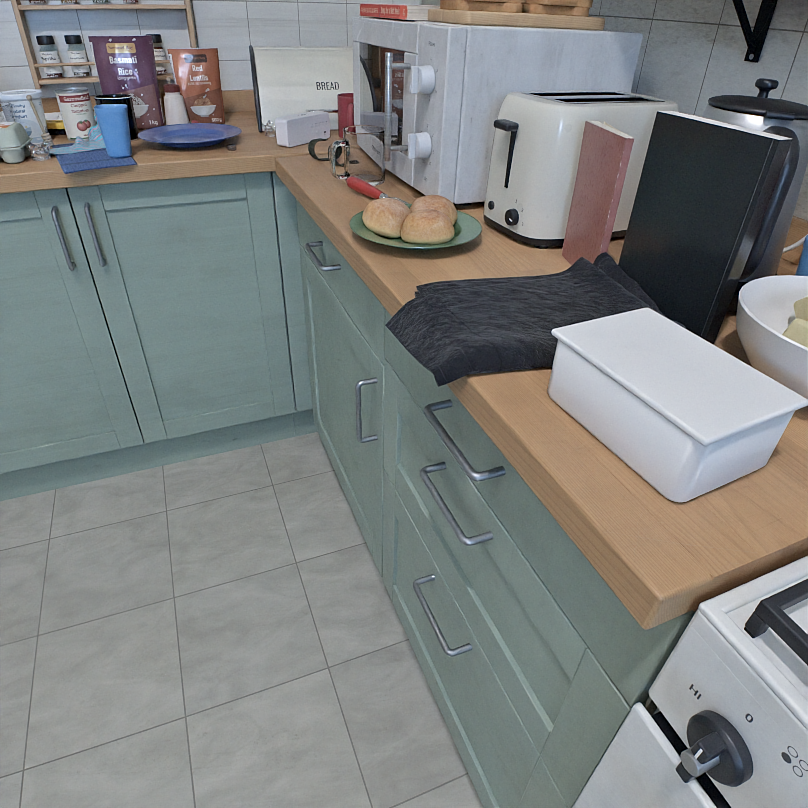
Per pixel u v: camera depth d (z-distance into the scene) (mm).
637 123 757
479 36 799
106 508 1579
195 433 1709
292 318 1540
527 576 586
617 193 644
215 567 1432
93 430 1507
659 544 375
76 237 1223
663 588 346
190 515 1571
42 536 1488
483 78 835
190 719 1125
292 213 1379
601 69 898
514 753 738
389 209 795
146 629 1283
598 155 670
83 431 1497
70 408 1447
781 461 448
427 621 1000
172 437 1605
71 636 1259
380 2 1685
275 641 1273
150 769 1045
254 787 1029
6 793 997
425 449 804
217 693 1171
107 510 1573
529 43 831
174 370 1501
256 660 1234
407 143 990
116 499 1609
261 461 1762
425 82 843
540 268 757
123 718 1119
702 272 569
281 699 1166
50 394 1406
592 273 677
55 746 1068
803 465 444
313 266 1257
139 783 1025
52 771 1032
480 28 793
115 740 1084
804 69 747
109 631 1274
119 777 1031
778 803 320
